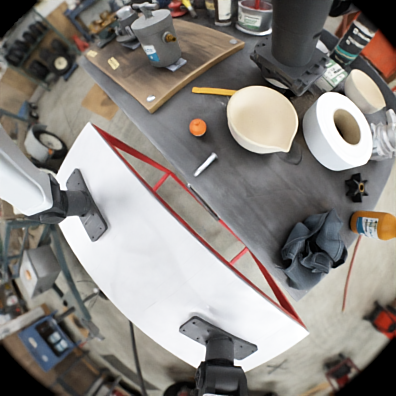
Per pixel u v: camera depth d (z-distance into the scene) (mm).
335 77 170
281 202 225
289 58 105
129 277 263
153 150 1205
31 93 1659
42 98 1863
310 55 91
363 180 178
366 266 767
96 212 274
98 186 287
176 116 266
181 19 293
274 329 203
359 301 729
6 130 724
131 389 1128
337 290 825
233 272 233
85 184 293
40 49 1106
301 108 222
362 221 157
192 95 264
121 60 291
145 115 279
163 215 256
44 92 1881
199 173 245
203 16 279
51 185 179
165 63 240
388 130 112
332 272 862
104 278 275
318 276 169
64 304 836
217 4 194
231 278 229
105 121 1340
